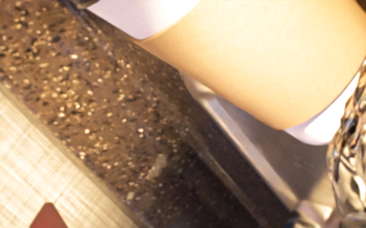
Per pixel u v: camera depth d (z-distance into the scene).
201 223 0.539
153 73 0.476
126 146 0.496
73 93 0.469
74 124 0.473
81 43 0.468
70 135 0.472
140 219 0.512
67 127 0.470
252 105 0.280
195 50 0.263
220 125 0.457
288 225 0.482
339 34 0.269
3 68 0.442
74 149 0.475
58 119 0.466
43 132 0.478
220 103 0.444
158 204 0.516
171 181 0.520
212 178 0.540
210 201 0.541
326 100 0.274
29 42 0.449
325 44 0.267
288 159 0.450
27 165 0.481
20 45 0.446
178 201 0.525
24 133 0.477
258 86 0.271
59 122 0.467
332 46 0.268
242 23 0.256
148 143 0.505
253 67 0.265
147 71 0.479
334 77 0.271
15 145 0.475
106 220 0.519
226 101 0.437
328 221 0.465
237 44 0.260
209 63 0.266
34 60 0.452
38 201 0.488
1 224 0.476
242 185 0.541
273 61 0.264
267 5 0.256
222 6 0.252
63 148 0.480
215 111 0.449
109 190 0.496
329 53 0.268
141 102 0.498
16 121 0.473
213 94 0.427
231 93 0.278
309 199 0.480
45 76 0.457
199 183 0.534
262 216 0.566
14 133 0.473
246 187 0.539
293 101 0.274
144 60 0.468
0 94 0.465
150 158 0.508
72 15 0.462
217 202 0.545
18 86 0.448
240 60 0.264
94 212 0.513
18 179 0.479
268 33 0.259
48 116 0.462
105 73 0.480
